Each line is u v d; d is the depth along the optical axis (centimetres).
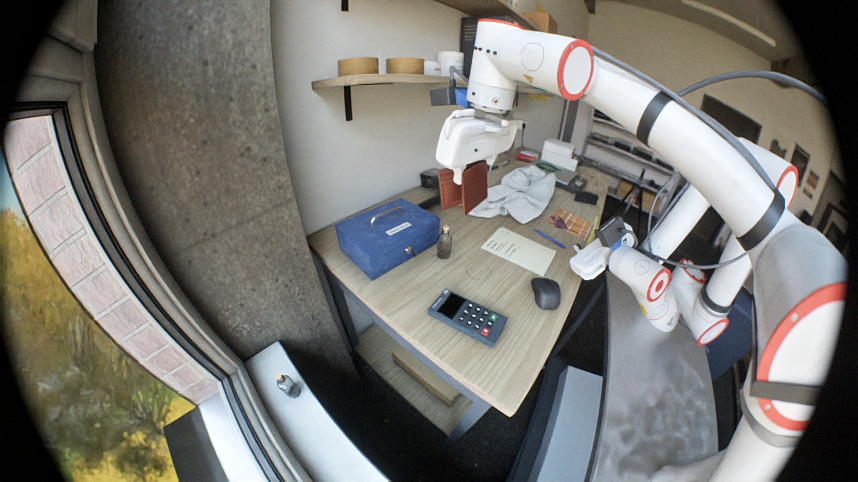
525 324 51.5
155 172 25.3
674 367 41.0
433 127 103.0
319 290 67.3
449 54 73.9
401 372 105.8
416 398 95.3
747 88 93.5
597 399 78.1
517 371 42.2
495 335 47.3
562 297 57.6
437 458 87.4
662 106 17.3
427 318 53.4
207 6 18.5
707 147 13.8
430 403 93.4
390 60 56.1
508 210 89.9
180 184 30.0
